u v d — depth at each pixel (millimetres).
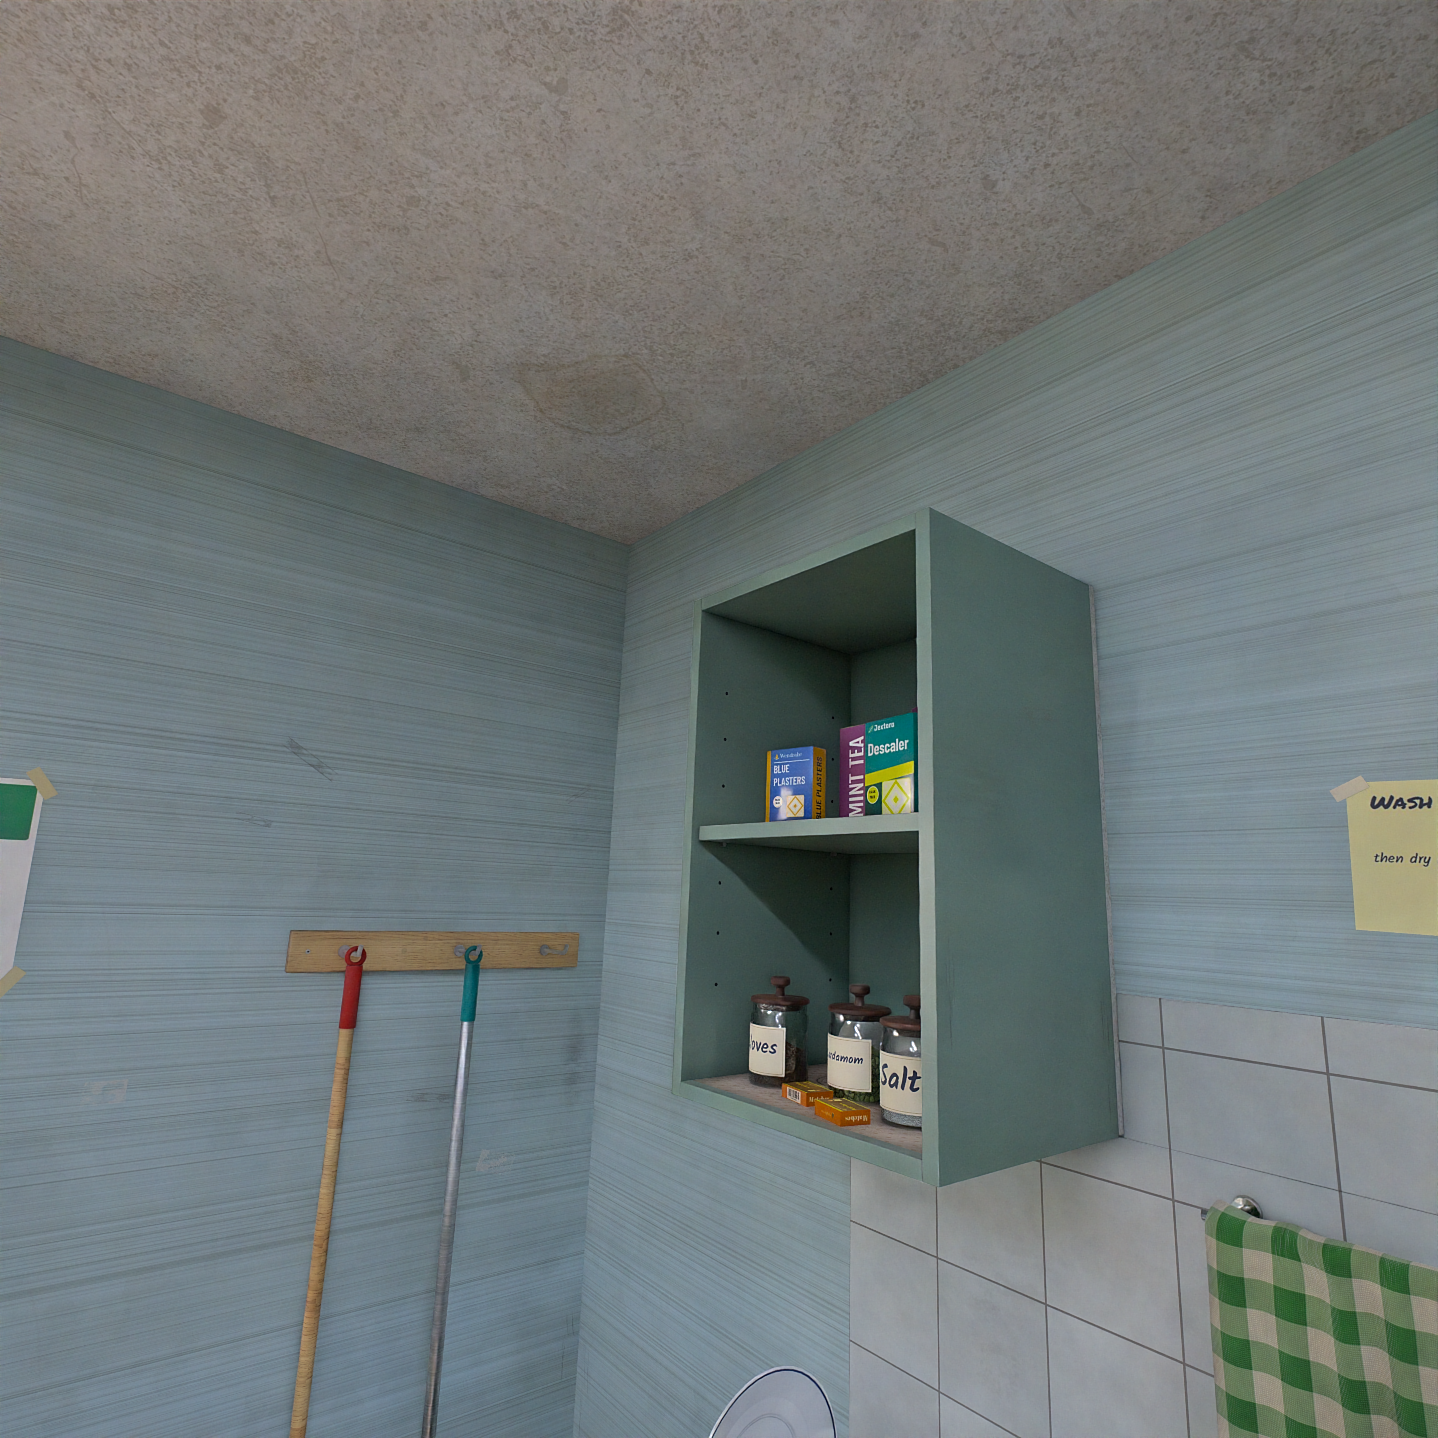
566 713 1848
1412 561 815
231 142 955
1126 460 1061
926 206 1004
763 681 1213
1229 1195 843
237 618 1470
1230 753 914
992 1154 788
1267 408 940
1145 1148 911
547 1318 1639
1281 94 850
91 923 1288
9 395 1314
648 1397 1484
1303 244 938
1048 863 915
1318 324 913
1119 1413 890
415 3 796
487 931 1671
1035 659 955
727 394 1396
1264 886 869
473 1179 1588
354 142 949
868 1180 1184
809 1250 1256
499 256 1111
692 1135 1503
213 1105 1352
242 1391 1324
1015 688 922
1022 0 772
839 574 1011
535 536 1861
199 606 1436
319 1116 1443
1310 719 860
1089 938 945
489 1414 1548
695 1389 1397
